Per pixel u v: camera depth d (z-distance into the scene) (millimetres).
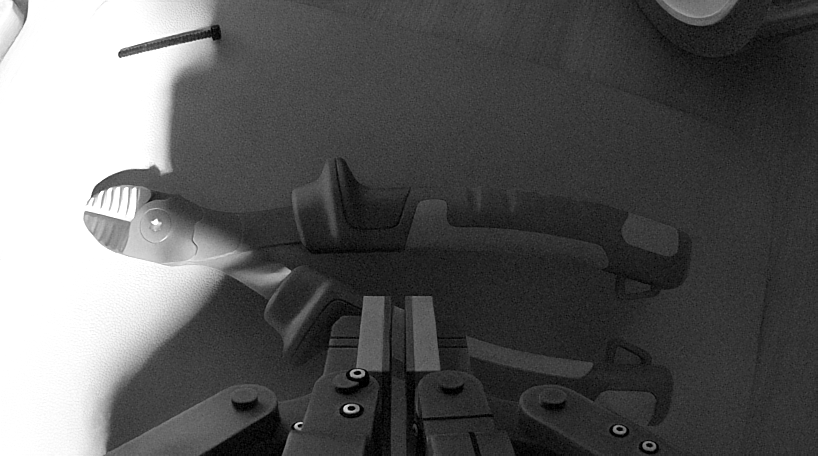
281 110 215
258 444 110
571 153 226
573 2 242
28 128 204
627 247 192
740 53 250
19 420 182
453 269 213
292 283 184
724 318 223
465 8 235
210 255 191
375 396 117
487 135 223
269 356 199
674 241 194
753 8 186
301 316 182
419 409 118
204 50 215
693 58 246
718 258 227
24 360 186
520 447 114
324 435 98
